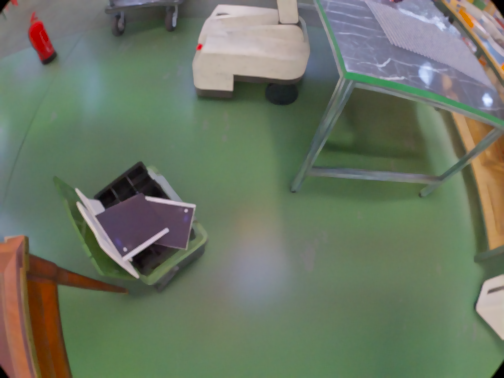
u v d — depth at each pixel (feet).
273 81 4.371
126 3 5.006
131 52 5.484
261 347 3.332
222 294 3.609
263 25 3.951
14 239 1.270
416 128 5.166
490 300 3.142
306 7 5.720
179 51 5.520
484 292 3.483
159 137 4.544
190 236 2.782
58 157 4.251
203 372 3.114
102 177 4.165
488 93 2.268
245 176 4.358
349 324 3.514
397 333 3.447
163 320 3.377
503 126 2.227
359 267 3.882
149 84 5.051
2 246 1.232
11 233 3.545
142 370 3.018
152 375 3.005
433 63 2.246
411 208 4.357
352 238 4.066
